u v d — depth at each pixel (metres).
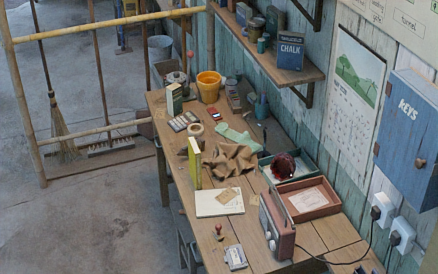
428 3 1.168
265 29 2.153
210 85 2.391
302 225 1.774
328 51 1.749
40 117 3.804
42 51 2.726
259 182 1.976
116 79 4.314
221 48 3.122
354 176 1.719
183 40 3.054
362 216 1.715
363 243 1.693
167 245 2.704
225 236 1.733
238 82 2.667
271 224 1.636
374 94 1.494
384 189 1.536
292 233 1.569
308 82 1.784
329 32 1.715
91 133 3.084
